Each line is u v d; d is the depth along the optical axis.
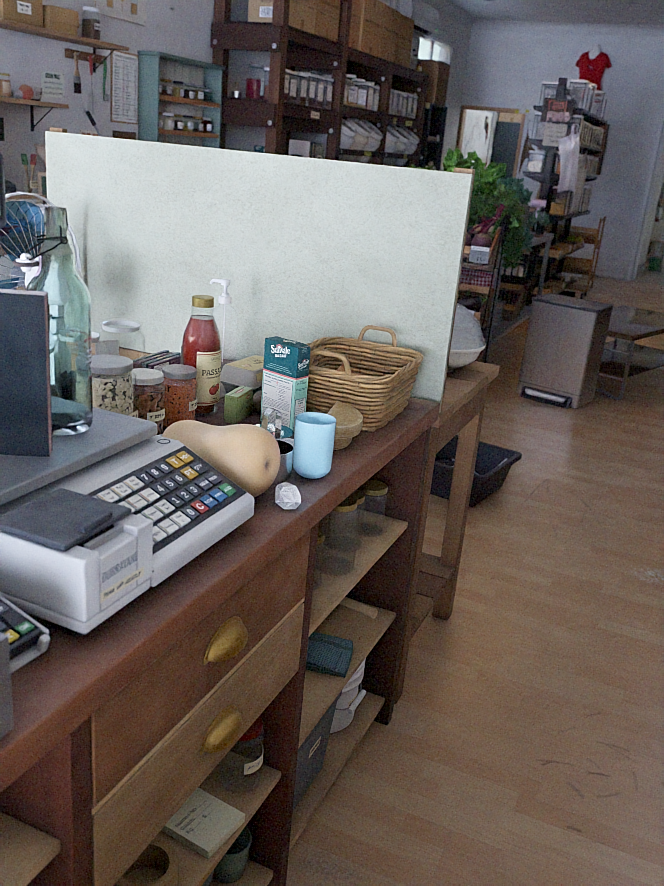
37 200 4.539
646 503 3.875
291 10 5.928
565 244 8.536
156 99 5.408
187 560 1.076
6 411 1.050
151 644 0.960
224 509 1.163
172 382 1.591
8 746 0.766
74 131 5.003
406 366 1.745
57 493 1.002
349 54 6.905
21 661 0.872
